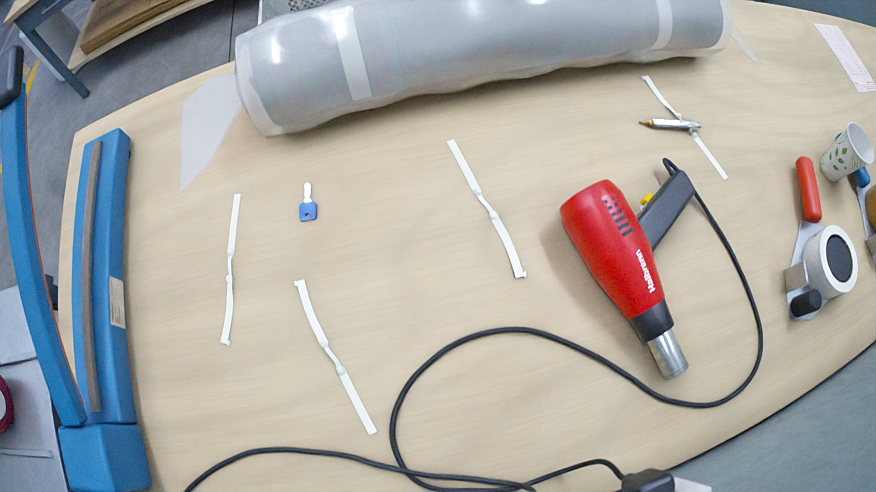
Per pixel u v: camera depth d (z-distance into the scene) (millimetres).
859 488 184
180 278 563
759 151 612
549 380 521
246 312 549
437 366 529
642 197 587
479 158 605
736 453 430
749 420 493
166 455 491
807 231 567
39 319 372
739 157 607
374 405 516
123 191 588
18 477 495
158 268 567
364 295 554
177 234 582
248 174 605
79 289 507
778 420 464
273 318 546
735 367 516
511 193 590
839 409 361
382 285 557
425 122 623
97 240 529
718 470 405
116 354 492
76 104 1788
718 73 657
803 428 381
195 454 493
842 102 656
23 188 364
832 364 506
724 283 550
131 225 588
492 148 609
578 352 530
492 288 554
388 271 562
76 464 383
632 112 628
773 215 579
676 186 548
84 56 1615
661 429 498
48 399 550
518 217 580
